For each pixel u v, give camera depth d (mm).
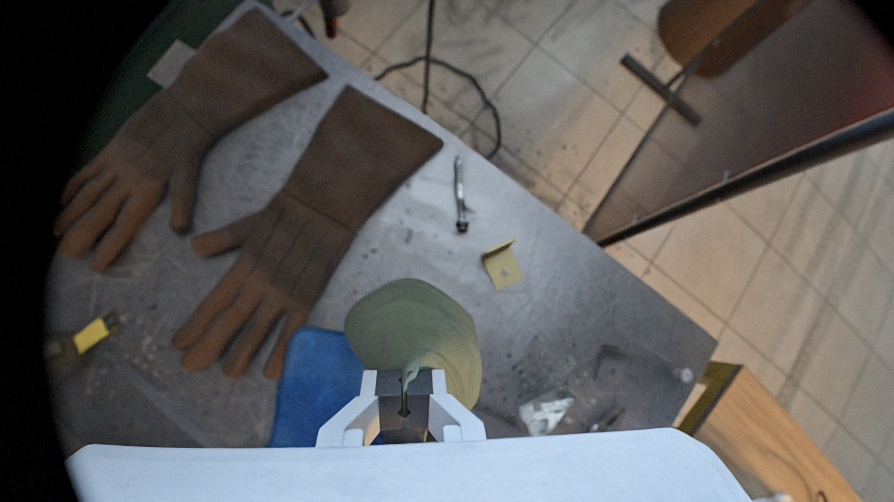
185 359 393
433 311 284
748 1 1161
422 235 493
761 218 1620
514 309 518
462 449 118
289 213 430
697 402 648
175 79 409
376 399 143
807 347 1674
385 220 484
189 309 434
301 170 436
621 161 1480
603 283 545
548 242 528
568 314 534
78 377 401
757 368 1611
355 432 126
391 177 462
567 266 533
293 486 98
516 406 518
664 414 564
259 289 436
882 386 1793
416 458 112
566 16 1439
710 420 604
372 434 148
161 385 426
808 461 651
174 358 430
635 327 555
